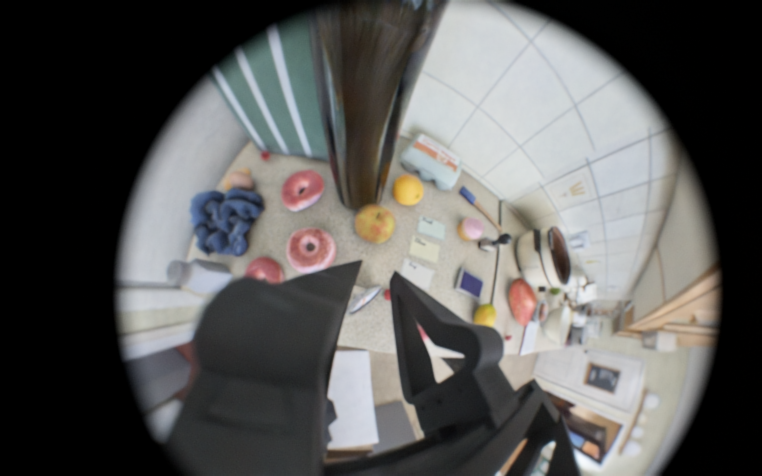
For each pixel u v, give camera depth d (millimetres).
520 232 463
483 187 382
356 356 381
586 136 101
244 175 110
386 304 266
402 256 277
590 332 1248
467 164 324
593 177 167
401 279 80
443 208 316
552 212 357
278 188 171
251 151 125
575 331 852
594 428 1221
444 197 318
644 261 226
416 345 70
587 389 1239
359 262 71
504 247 410
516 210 436
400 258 276
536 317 461
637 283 351
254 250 162
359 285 246
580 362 1529
